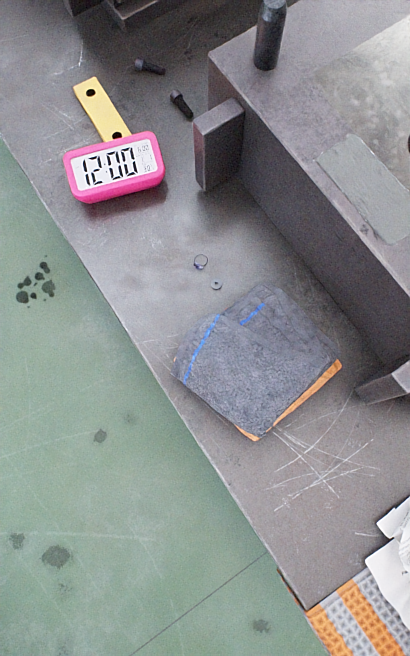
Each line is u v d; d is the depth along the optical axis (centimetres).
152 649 114.9
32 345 135.3
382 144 50.3
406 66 53.0
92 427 129.0
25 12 75.9
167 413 129.8
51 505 123.9
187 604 117.4
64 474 125.9
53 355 134.4
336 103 51.8
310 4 55.4
